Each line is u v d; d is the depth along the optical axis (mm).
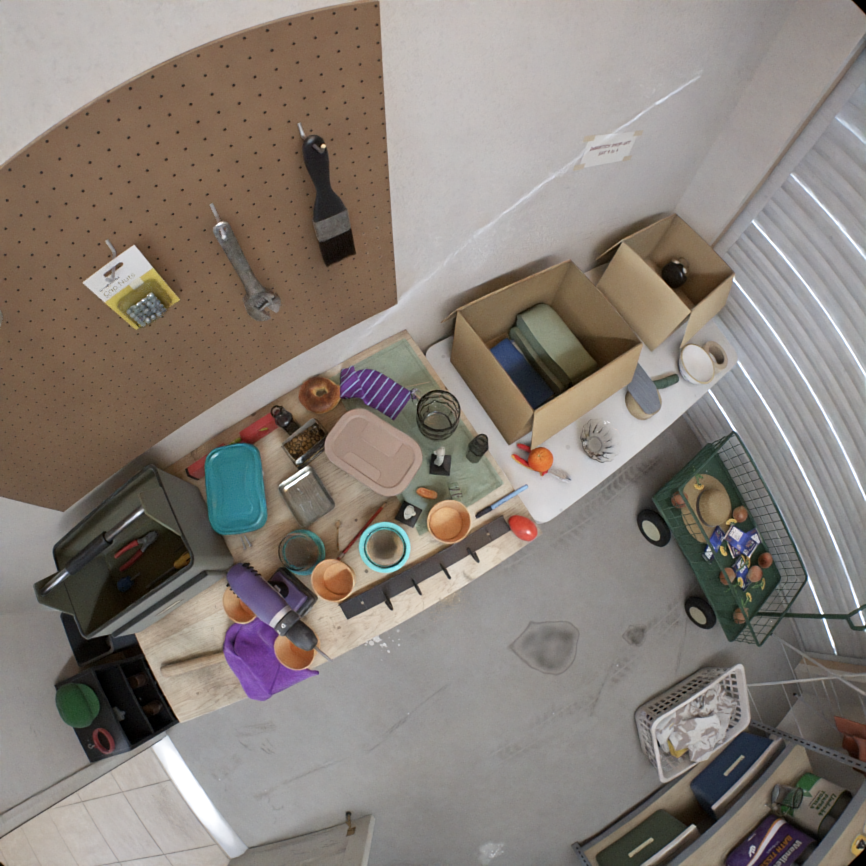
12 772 503
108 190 288
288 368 884
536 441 922
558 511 1011
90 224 304
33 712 727
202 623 778
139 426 668
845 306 807
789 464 1317
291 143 389
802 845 520
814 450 1161
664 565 1657
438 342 1211
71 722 782
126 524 573
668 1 340
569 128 612
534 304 1100
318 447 884
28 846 836
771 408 1329
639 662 1506
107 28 156
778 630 1501
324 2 246
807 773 770
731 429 1611
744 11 363
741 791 906
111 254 358
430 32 334
